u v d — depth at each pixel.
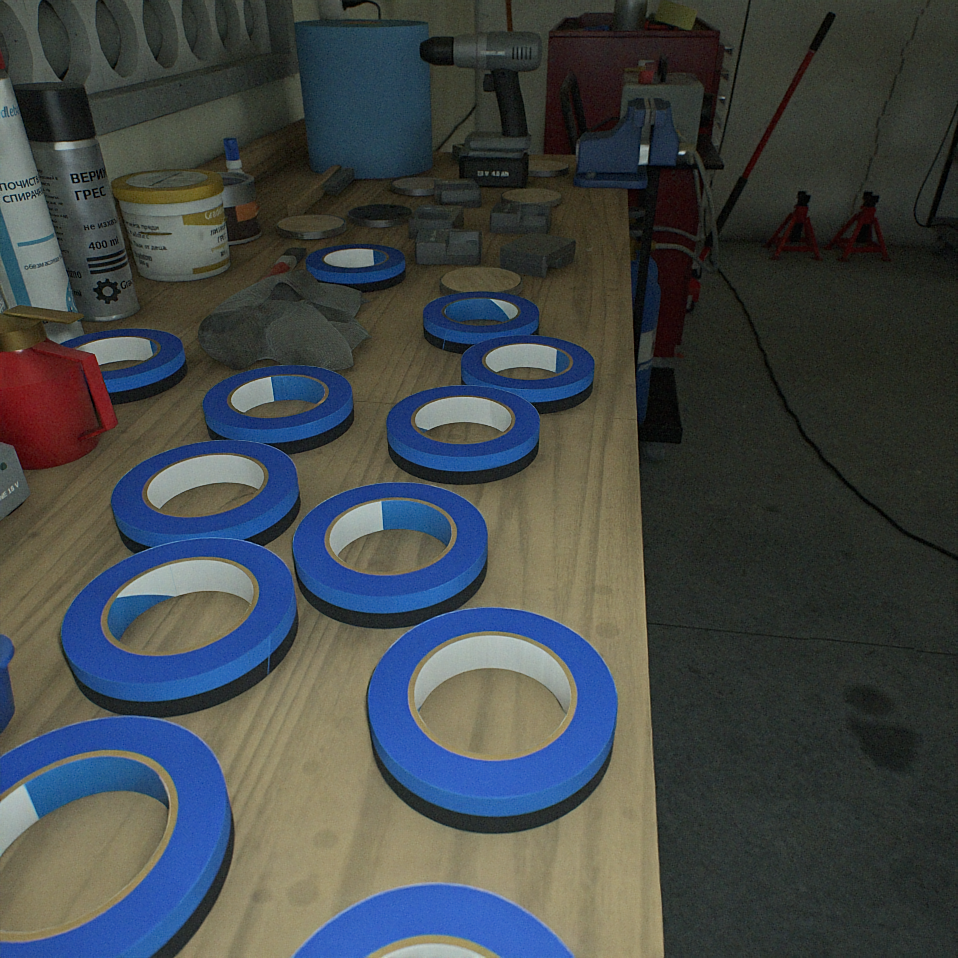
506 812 0.350
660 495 2.155
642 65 2.008
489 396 0.673
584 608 0.484
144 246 0.975
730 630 1.713
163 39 1.298
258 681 0.433
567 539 0.544
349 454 0.640
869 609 1.771
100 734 0.375
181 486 0.590
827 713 1.524
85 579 0.509
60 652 0.455
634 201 2.340
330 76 1.416
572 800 0.363
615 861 0.348
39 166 0.802
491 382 0.696
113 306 0.879
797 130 3.884
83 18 1.066
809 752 1.449
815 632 1.709
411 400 0.667
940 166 3.881
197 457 0.588
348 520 0.530
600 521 0.561
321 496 0.589
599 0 3.727
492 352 0.754
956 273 3.707
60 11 1.057
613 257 1.083
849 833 1.316
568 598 0.492
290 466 0.577
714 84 2.181
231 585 0.491
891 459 2.313
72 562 0.524
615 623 0.473
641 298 2.012
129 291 0.890
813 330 3.142
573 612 0.481
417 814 0.367
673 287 2.453
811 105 3.823
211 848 0.327
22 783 0.354
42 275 0.766
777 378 2.775
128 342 0.785
